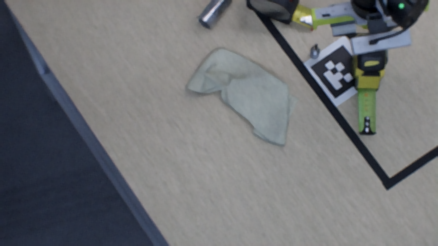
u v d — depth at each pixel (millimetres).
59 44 1946
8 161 2758
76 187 2743
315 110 1924
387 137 1913
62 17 1961
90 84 1925
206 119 1913
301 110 1923
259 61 1948
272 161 1894
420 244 1859
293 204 1872
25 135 2779
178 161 1888
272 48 1956
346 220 1867
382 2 1628
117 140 1896
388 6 1664
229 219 1861
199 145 1898
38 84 2821
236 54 1942
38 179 2746
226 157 1893
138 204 2521
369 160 1900
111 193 2742
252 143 1902
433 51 1964
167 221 1856
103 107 1913
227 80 1926
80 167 2759
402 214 1873
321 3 1985
